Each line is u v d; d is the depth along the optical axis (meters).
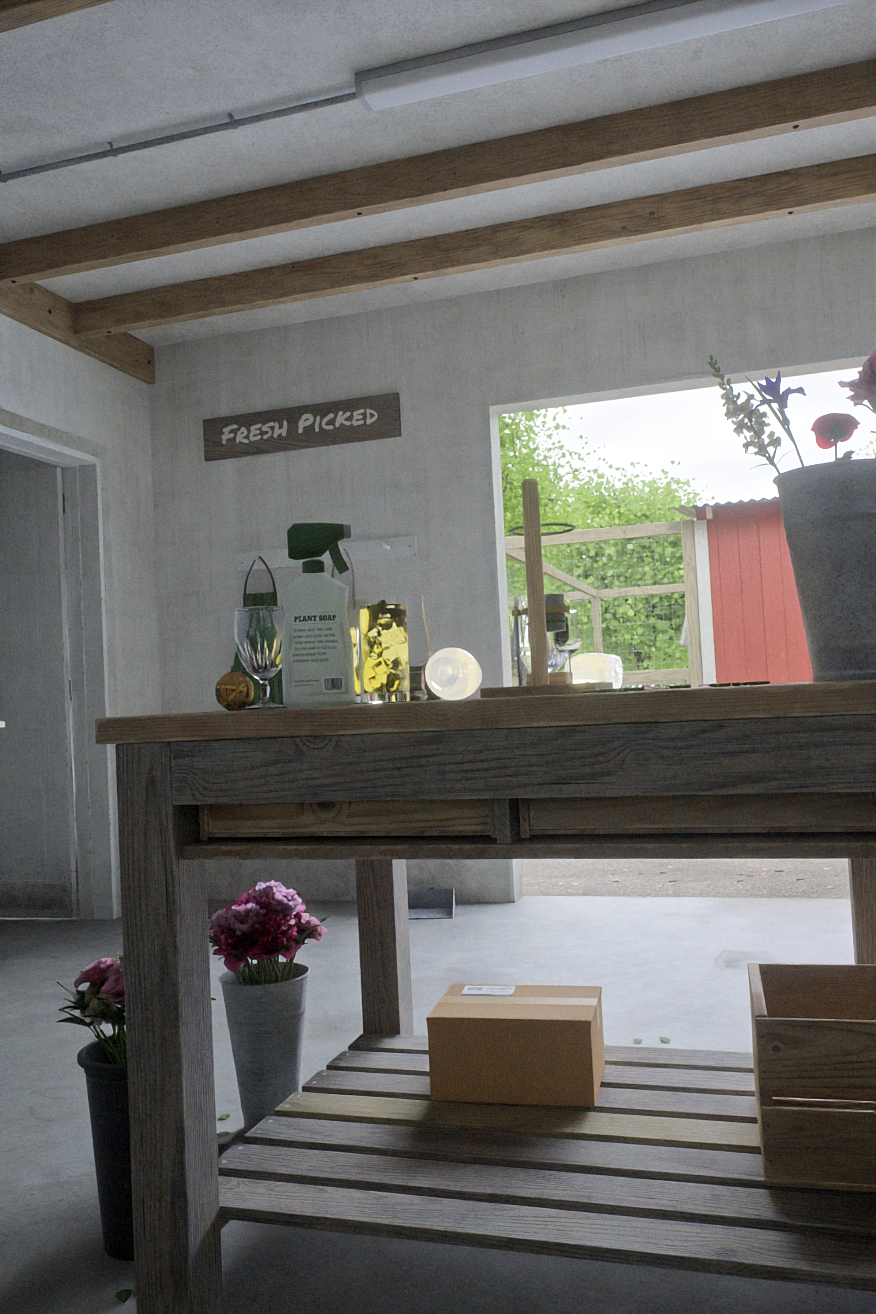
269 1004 2.189
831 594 1.606
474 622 4.667
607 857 1.316
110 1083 1.734
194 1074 1.491
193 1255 1.461
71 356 4.614
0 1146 2.236
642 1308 1.538
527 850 1.346
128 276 4.338
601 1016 2.017
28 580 4.768
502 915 4.326
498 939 3.905
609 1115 1.795
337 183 3.568
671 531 7.643
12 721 4.765
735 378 4.419
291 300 4.316
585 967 3.449
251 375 5.026
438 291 4.661
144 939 1.483
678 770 1.271
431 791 1.364
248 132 3.296
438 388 4.743
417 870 4.719
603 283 4.530
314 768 1.414
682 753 1.270
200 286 4.401
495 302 4.672
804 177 3.689
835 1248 1.341
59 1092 2.540
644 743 1.284
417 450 4.766
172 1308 1.456
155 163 3.455
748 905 4.284
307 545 1.531
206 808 1.532
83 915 4.689
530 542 1.817
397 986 2.293
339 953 3.809
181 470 5.128
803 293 4.283
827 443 1.833
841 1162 1.491
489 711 1.337
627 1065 2.053
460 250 4.062
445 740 1.359
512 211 3.925
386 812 1.453
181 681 5.101
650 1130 1.726
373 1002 2.308
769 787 1.239
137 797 1.492
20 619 4.774
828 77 3.103
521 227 3.992
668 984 3.205
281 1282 1.655
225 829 1.527
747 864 5.250
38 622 4.753
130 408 5.028
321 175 3.587
